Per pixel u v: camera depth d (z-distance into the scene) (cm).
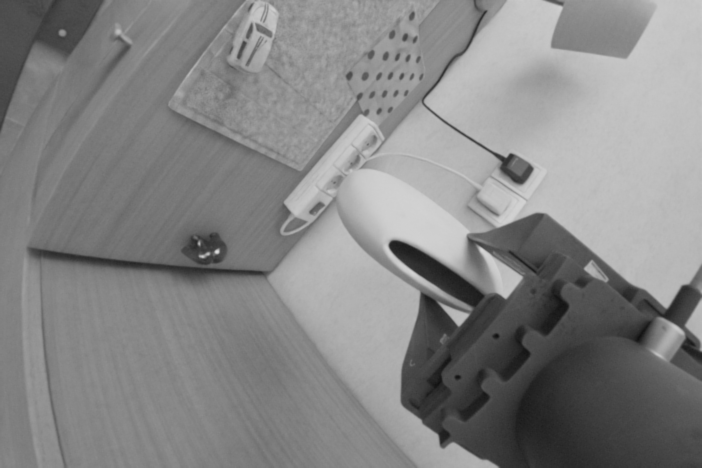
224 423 22.3
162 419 18.3
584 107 45.0
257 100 29.6
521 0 58.7
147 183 25.6
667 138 37.2
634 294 8.1
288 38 27.7
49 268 20.5
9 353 14.7
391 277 47.4
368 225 14.4
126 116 20.7
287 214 47.4
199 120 25.9
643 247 33.9
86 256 25.6
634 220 35.7
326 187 43.9
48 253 21.5
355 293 48.6
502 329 7.8
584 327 6.9
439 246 14.3
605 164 40.4
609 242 36.3
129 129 21.5
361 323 46.2
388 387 40.5
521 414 6.6
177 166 27.3
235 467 18.9
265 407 27.7
